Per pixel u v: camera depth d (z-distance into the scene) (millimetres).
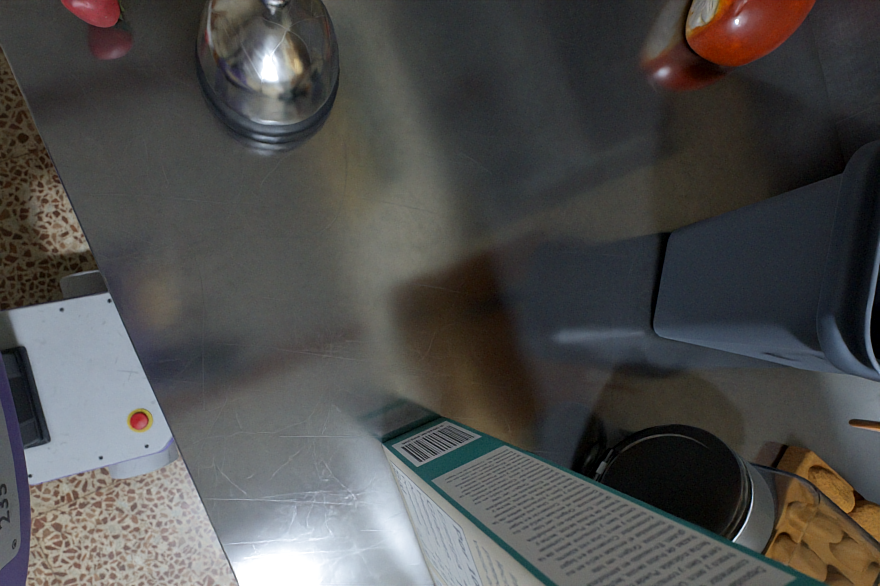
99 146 261
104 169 262
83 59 258
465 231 314
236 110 256
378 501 305
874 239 213
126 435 868
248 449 285
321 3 243
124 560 1106
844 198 227
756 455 378
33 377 827
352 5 292
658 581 119
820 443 394
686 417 361
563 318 333
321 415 295
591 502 161
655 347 352
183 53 270
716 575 115
